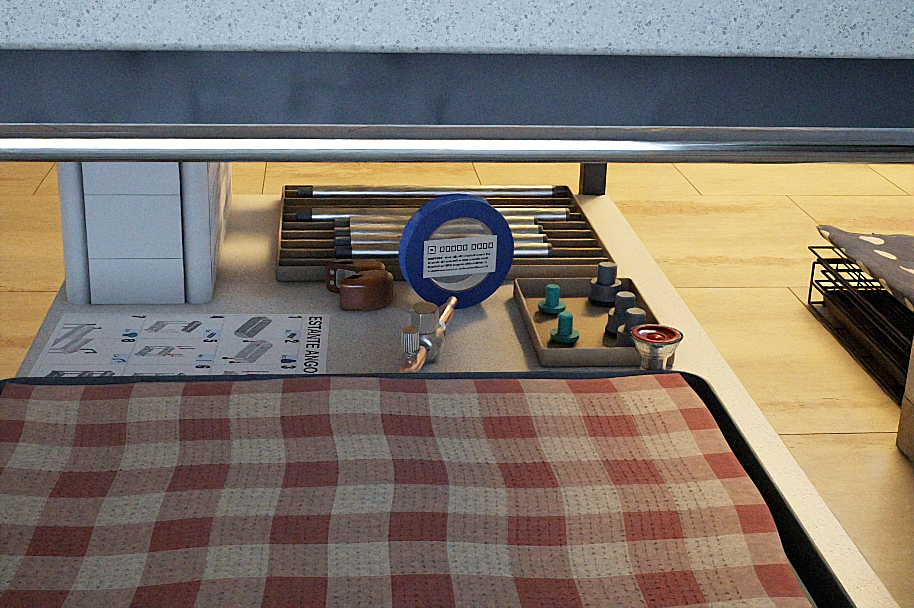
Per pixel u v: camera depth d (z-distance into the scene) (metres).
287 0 0.524
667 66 0.583
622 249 1.638
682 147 0.495
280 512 0.947
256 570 0.876
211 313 1.404
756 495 0.985
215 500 0.960
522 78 0.579
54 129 0.475
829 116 0.597
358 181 3.074
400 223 1.651
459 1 0.530
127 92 0.566
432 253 1.402
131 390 1.124
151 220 1.392
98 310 1.403
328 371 1.273
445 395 1.134
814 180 3.192
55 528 0.917
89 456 1.017
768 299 2.423
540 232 1.634
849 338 2.258
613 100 0.586
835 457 1.847
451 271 1.416
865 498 1.740
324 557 0.893
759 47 0.548
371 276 1.421
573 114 0.586
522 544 0.915
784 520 0.986
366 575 0.874
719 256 2.643
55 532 0.912
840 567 0.971
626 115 0.589
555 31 0.538
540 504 0.968
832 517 1.039
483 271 1.429
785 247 2.708
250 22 0.526
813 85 0.592
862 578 0.958
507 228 1.422
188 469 1.002
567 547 0.913
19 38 0.520
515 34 0.537
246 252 1.590
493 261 1.429
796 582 0.876
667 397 1.141
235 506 0.953
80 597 0.841
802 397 2.030
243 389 1.131
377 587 0.861
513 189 1.797
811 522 1.031
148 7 0.520
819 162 0.504
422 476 1.002
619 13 0.538
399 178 3.107
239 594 0.849
